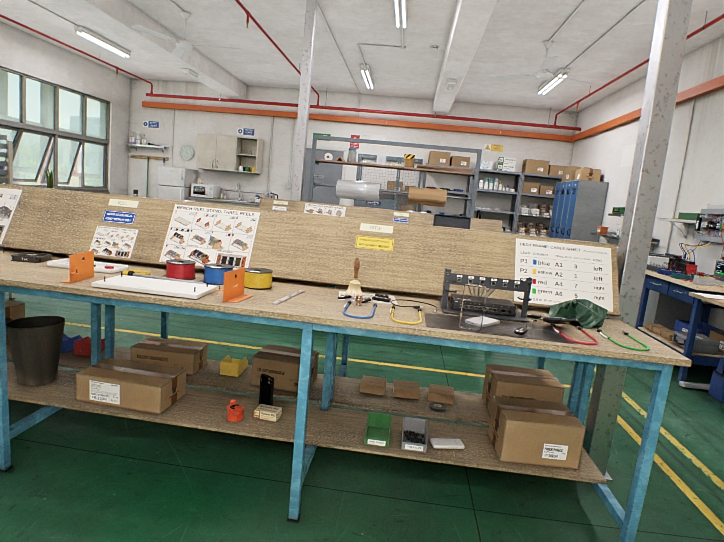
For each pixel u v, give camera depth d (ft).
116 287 5.702
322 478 6.914
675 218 16.426
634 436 9.185
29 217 7.731
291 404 7.897
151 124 33.121
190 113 32.743
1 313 5.975
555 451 6.637
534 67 21.931
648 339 5.789
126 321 13.433
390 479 7.051
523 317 6.227
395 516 6.221
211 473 6.765
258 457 7.295
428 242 7.268
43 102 31.495
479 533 6.031
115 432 7.577
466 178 31.568
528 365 12.961
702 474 7.944
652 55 6.835
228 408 7.137
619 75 21.707
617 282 6.935
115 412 7.029
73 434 7.383
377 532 5.885
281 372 8.380
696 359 12.550
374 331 5.467
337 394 8.473
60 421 7.725
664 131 6.758
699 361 12.550
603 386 7.395
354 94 31.476
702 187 16.346
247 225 7.496
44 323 8.044
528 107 30.442
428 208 32.107
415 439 7.009
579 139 29.274
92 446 7.114
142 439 7.459
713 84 15.831
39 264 6.787
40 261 6.923
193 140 33.004
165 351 8.656
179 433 7.756
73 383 7.840
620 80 22.461
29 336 7.371
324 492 6.590
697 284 12.210
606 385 7.388
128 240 7.509
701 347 12.664
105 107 31.106
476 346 5.375
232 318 5.615
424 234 7.313
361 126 31.741
